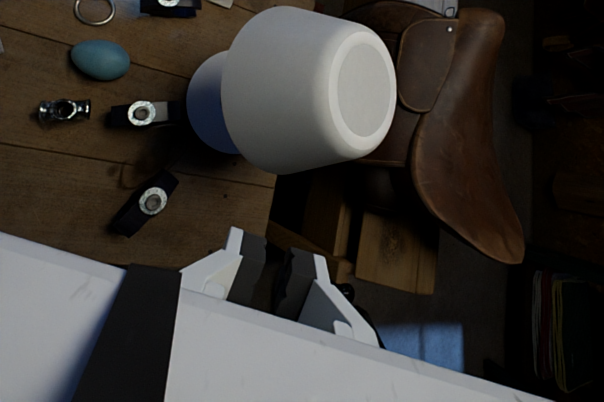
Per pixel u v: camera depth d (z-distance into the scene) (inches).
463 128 25.58
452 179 23.39
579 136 87.64
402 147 24.33
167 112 19.42
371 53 13.30
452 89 26.00
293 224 57.66
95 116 20.09
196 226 21.83
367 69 13.04
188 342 2.58
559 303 68.67
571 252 81.62
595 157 83.36
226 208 22.93
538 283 72.60
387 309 64.17
